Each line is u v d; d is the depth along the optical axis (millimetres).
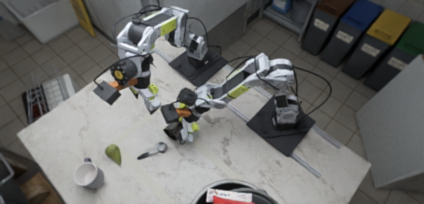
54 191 1594
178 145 1074
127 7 1673
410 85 1501
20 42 2580
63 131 1113
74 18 2638
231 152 1055
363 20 1952
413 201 1732
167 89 1227
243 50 2488
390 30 1890
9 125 2076
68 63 2425
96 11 2233
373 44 1935
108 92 695
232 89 819
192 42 1006
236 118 1139
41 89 1478
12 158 1481
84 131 1112
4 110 2152
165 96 1206
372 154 1831
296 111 935
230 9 2101
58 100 1509
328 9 2025
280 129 1054
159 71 1287
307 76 2311
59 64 2420
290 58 2428
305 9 2337
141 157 1036
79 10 2406
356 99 2174
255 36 2590
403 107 1547
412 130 1467
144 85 796
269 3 2800
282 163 1027
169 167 1023
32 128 1123
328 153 1047
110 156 1010
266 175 1002
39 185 1571
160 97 1203
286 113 936
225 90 858
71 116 1153
